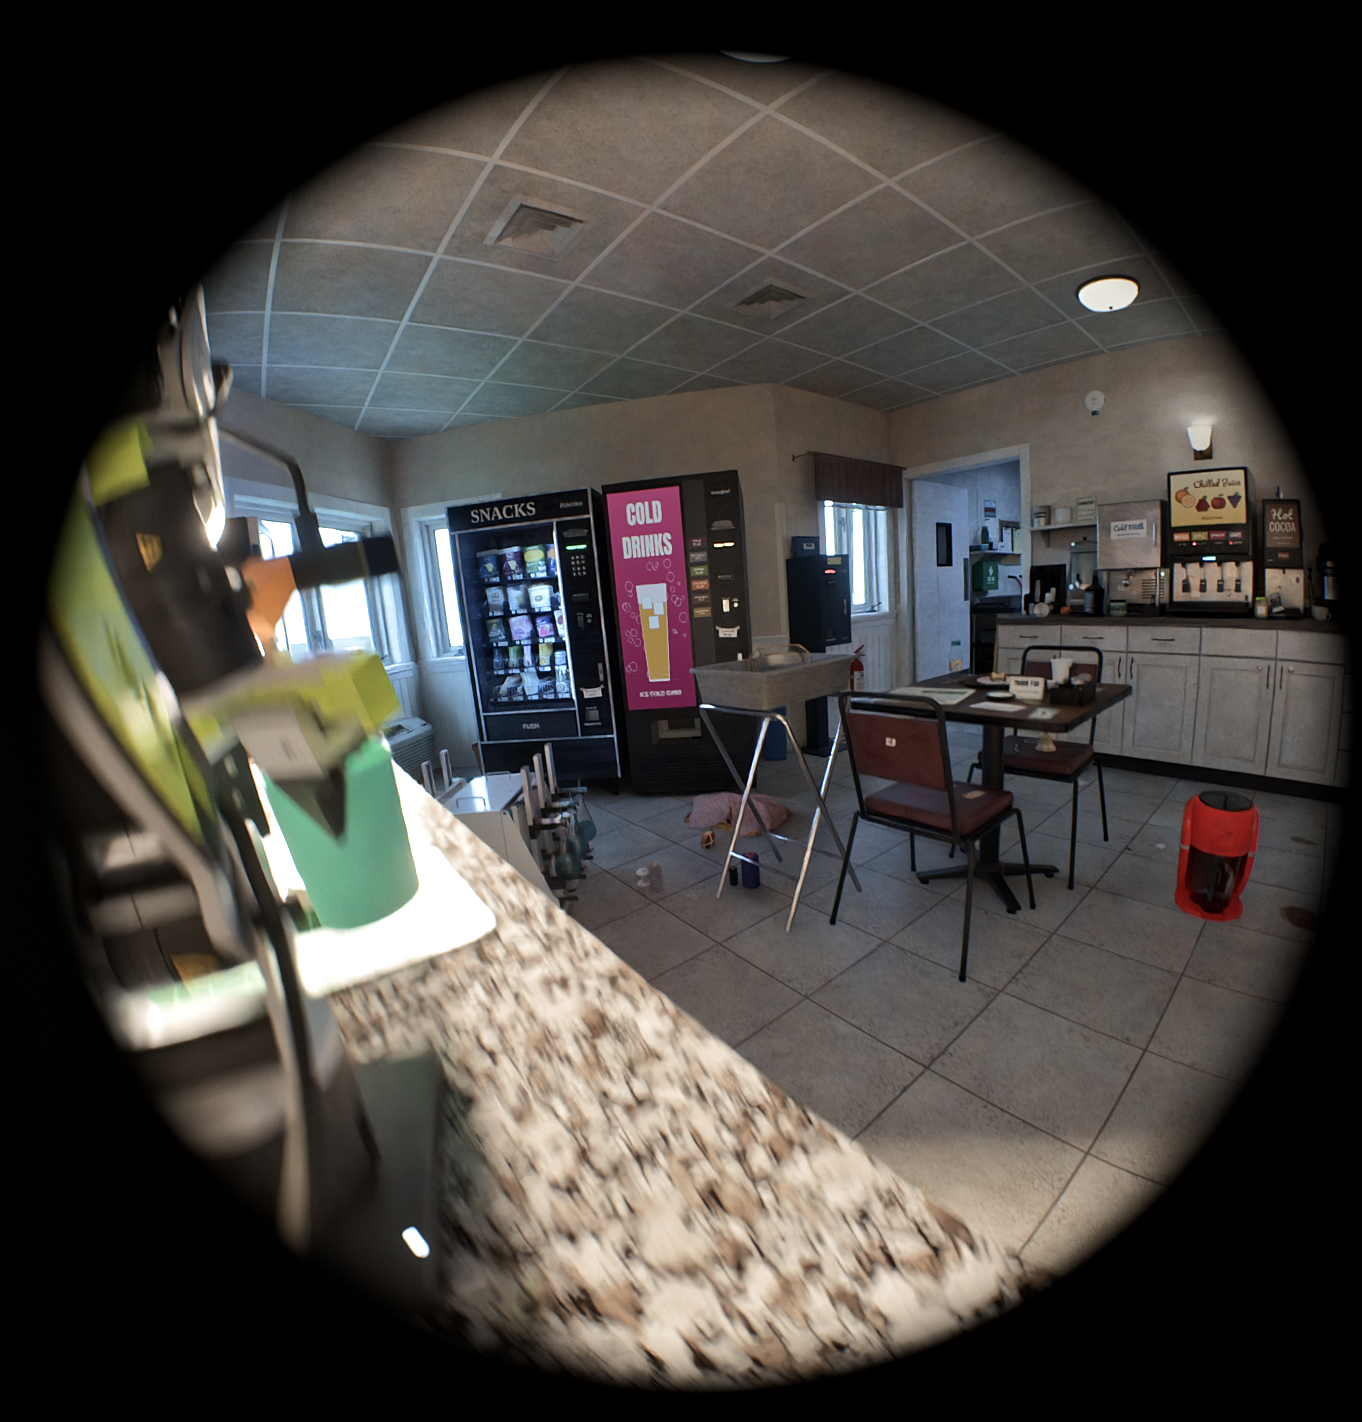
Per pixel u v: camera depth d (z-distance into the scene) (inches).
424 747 165.47
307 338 96.60
